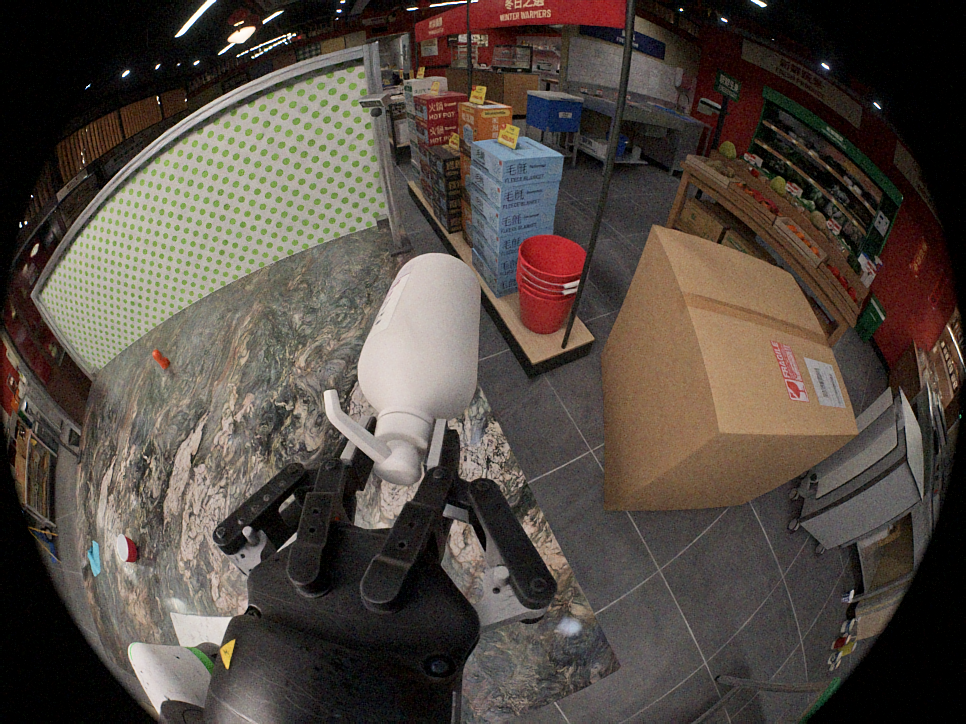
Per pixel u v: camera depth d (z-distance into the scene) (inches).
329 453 21.84
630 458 39.36
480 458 21.91
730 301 29.58
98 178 33.44
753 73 65.40
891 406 16.60
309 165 28.51
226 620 12.56
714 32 64.16
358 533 4.02
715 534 40.71
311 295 31.50
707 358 24.93
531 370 57.21
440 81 63.62
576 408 56.02
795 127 63.99
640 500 39.04
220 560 15.78
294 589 2.99
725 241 69.37
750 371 24.07
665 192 113.47
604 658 13.32
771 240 52.18
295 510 4.99
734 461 25.50
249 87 16.56
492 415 23.78
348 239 37.35
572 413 55.48
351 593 3.13
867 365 60.65
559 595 16.38
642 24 72.73
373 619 2.84
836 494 27.20
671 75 100.94
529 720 24.98
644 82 104.51
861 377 57.44
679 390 28.98
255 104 19.18
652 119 95.33
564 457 50.95
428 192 83.50
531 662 13.66
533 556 3.74
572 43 82.65
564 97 91.07
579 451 51.46
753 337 26.56
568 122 101.10
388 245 35.26
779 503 41.31
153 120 63.15
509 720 25.18
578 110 97.29
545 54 199.37
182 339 28.66
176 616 10.85
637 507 42.82
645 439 35.71
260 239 32.30
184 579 13.71
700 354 25.53
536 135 149.98
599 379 59.39
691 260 33.50
